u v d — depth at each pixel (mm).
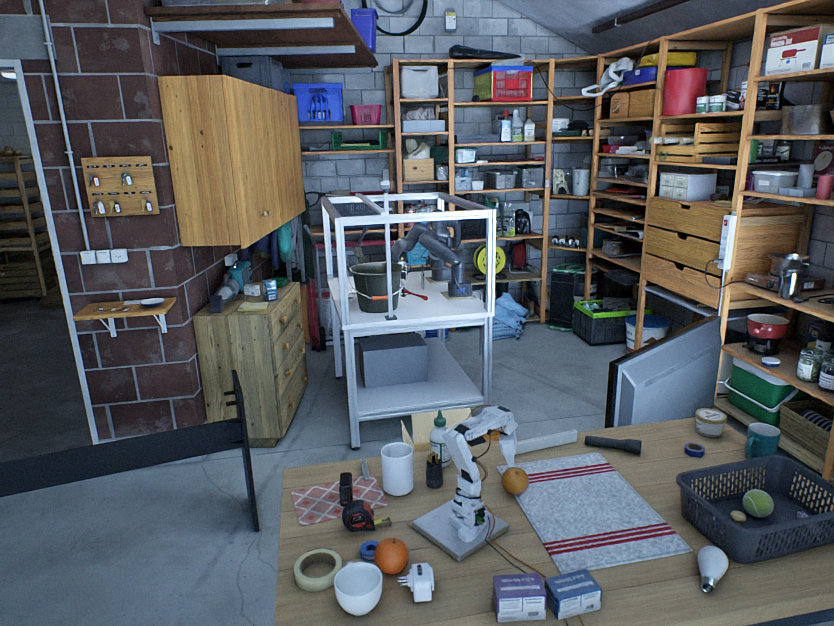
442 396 3409
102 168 2711
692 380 3014
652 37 4422
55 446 3425
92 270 2846
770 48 2954
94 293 2879
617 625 1130
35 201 6720
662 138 3799
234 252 3831
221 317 3115
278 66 3823
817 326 3190
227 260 3641
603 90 4436
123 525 2705
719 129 3537
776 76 2881
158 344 3008
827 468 2767
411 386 3555
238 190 2921
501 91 4685
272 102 3613
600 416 3630
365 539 1388
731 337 3702
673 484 1574
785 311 3564
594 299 5360
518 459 1712
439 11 4987
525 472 1534
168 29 2728
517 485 1508
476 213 3066
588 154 5601
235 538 2598
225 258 3637
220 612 2193
